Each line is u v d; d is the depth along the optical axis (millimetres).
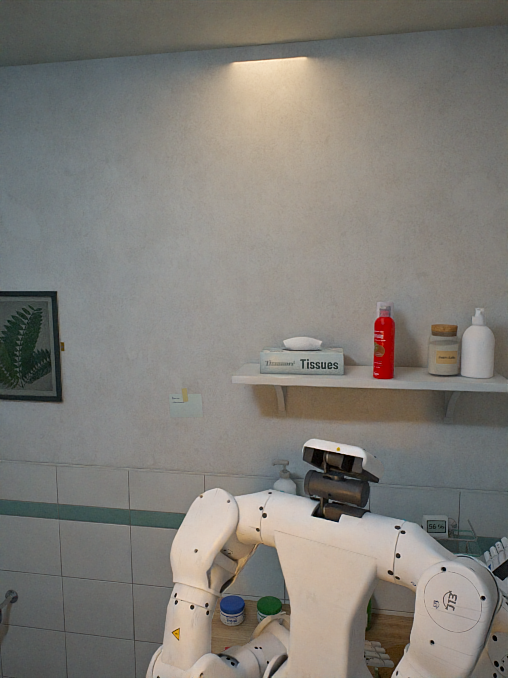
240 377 1406
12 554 1827
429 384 1321
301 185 1514
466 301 1472
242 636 1519
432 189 1453
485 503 1521
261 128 1514
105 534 1753
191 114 1545
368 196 1485
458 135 1425
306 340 1473
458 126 1422
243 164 1536
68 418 1736
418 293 1493
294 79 1482
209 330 1615
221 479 1656
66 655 1839
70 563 1791
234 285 1584
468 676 764
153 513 1713
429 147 1441
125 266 1638
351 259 1514
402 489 1559
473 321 1367
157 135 1570
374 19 1339
